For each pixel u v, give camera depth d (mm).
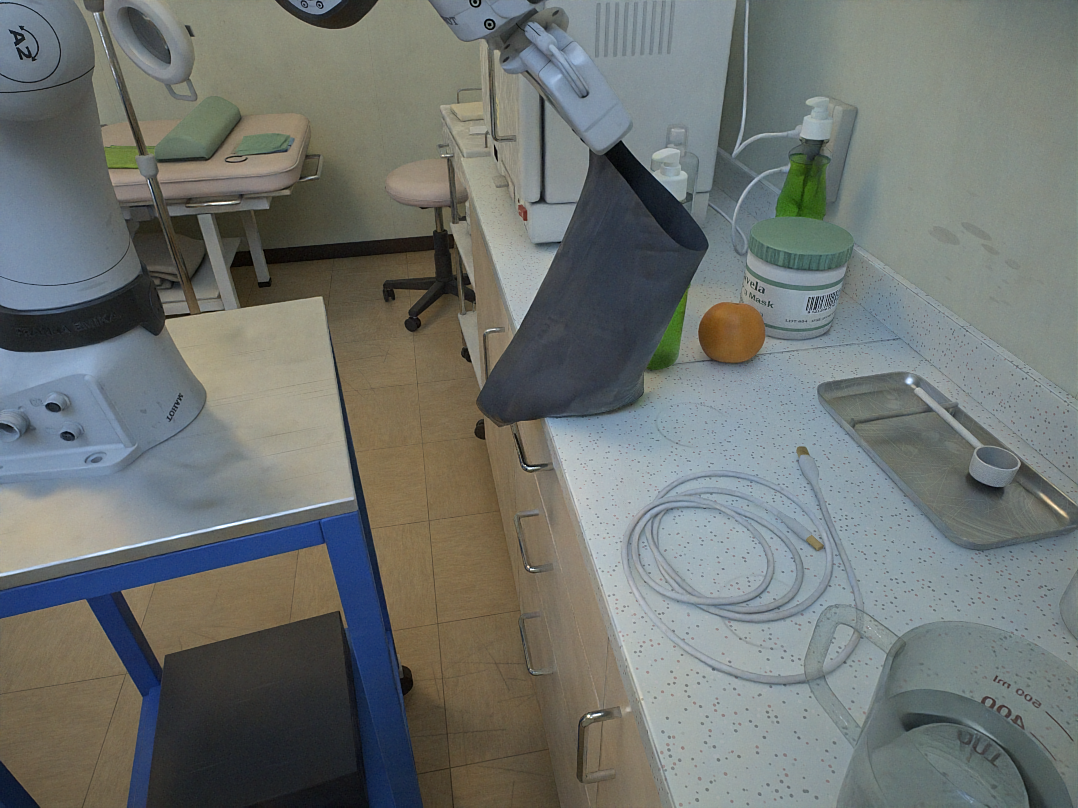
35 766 1229
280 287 2762
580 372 650
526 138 943
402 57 2605
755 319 746
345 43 2546
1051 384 637
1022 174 651
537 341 680
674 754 426
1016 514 584
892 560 548
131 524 556
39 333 559
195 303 1900
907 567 542
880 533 571
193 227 2810
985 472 601
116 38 1530
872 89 843
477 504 1751
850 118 877
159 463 617
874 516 587
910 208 802
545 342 672
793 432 681
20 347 566
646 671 472
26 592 532
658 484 623
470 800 1173
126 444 617
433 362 2296
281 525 570
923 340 783
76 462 604
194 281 2337
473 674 1365
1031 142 637
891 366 775
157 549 546
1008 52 650
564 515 727
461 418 2044
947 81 726
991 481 602
